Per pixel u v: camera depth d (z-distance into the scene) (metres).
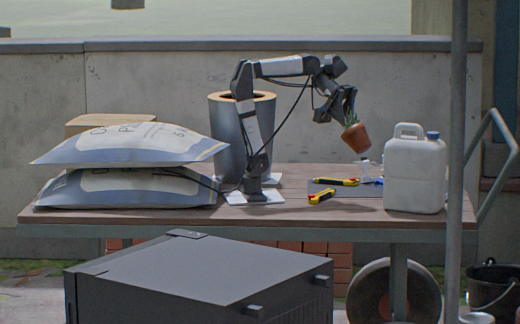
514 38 6.015
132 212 4.376
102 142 4.414
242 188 4.585
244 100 4.400
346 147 6.161
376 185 4.647
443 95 6.031
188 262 3.458
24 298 5.926
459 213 3.044
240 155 4.689
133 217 4.318
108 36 6.317
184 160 4.293
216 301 3.137
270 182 4.749
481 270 5.352
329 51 6.053
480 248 6.208
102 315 3.371
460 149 3.001
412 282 5.046
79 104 6.282
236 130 4.660
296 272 3.349
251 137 4.447
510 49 6.031
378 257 6.270
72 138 4.508
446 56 5.981
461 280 6.029
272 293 3.253
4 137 6.379
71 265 6.402
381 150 6.141
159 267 3.420
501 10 5.989
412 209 4.272
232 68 6.137
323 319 3.465
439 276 6.098
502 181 4.128
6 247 6.523
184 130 4.500
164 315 3.233
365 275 5.063
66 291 3.437
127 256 3.526
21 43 6.227
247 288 3.229
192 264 3.440
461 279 6.044
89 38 6.257
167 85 6.202
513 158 4.110
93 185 4.414
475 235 4.170
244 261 3.455
